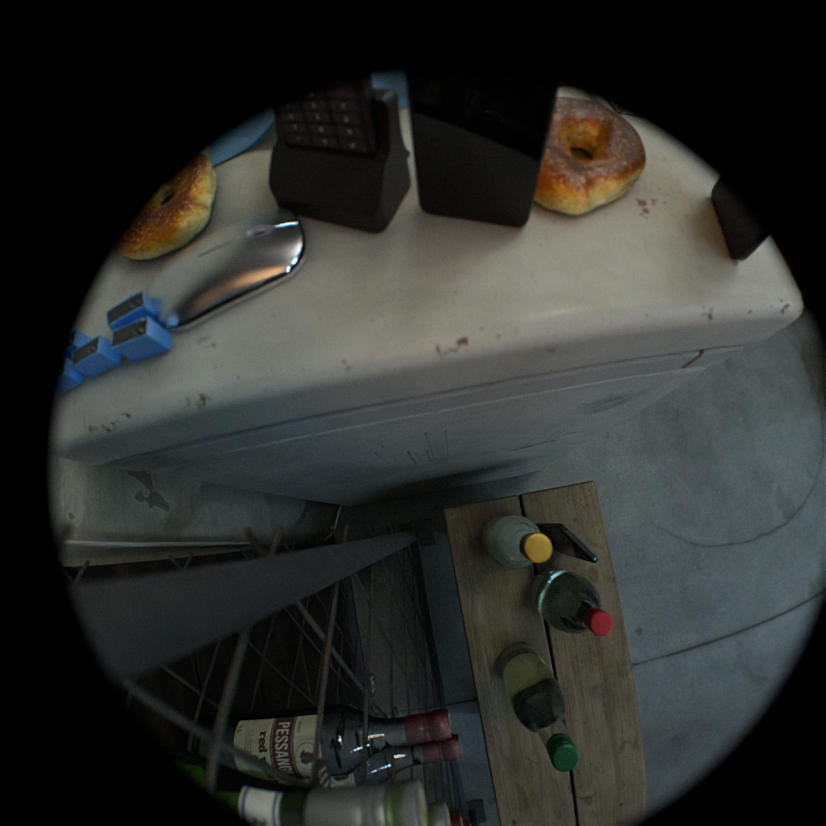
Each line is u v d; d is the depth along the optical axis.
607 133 0.188
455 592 1.006
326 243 0.207
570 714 0.540
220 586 0.112
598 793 0.516
